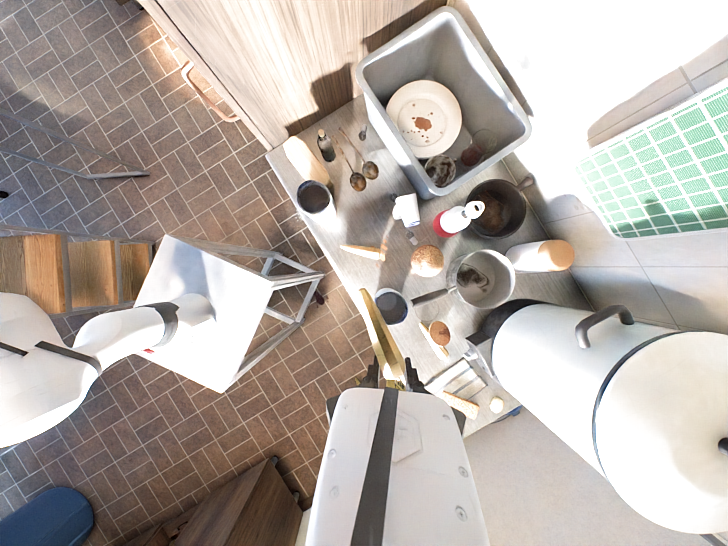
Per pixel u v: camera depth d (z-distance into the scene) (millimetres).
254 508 1142
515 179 555
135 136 1473
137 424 1495
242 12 299
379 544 78
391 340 220
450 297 562
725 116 216
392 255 562
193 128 1468
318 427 1480
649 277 405
